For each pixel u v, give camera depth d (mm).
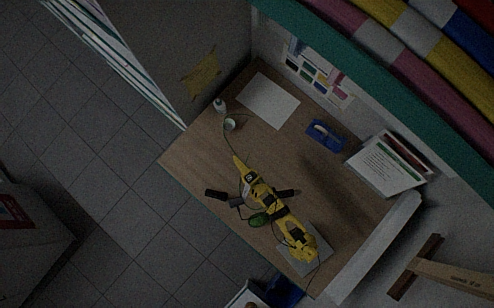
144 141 2276
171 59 909
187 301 2102
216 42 1062
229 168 1310
